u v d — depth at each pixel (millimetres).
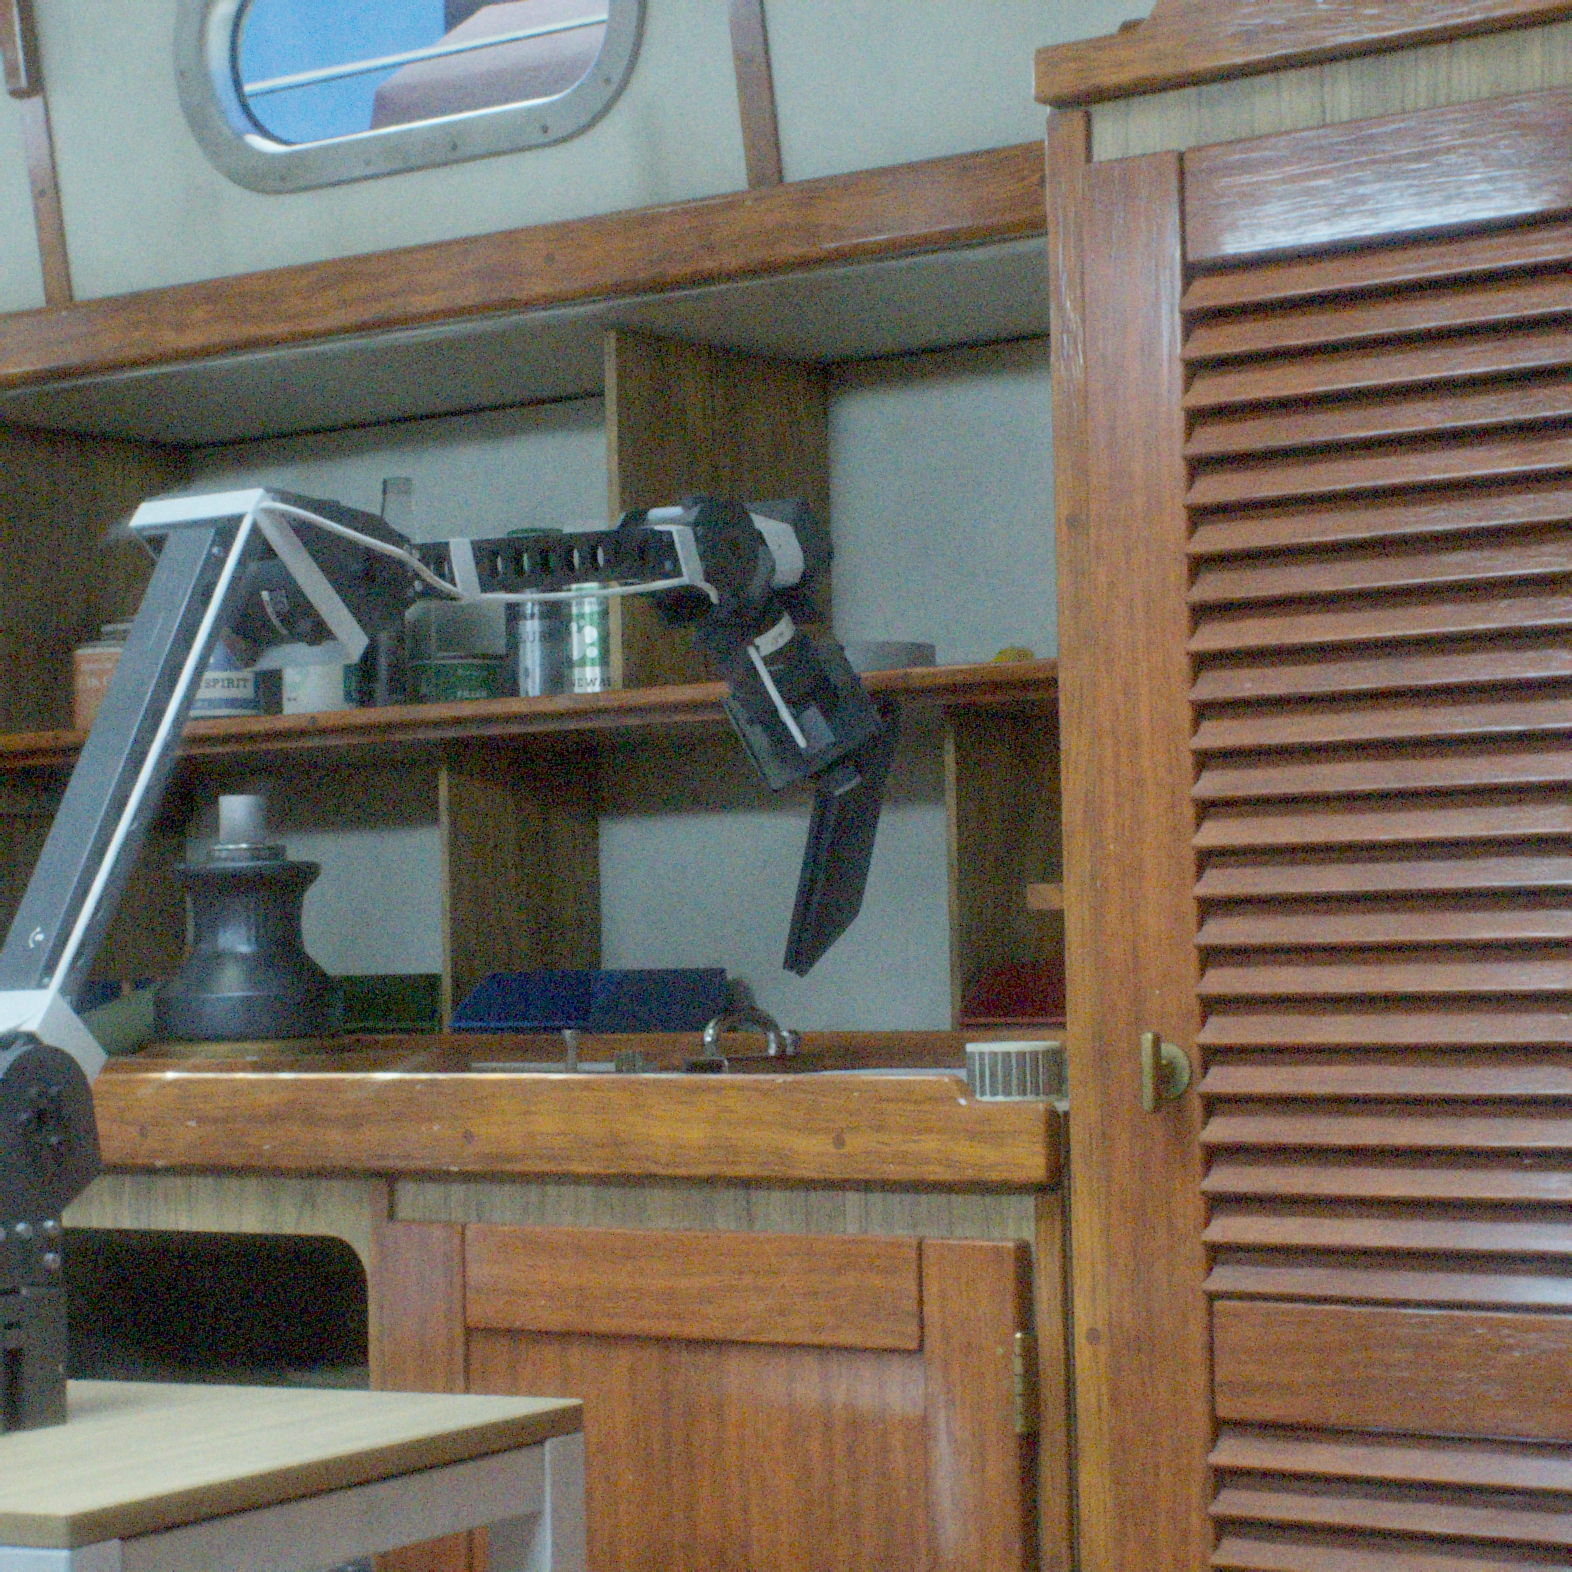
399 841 3407
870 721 2580
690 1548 2175
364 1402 1993
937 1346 2073
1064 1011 2915
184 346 3058
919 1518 2084
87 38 3110
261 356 3047
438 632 3386
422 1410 1952
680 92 2777
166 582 2079
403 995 3300
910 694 2747
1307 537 1951
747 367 3057
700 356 3009
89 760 2028
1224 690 1978
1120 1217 2007
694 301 2844
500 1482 1915
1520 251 1888
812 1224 2144
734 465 3038
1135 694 2009
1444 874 1905
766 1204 2163
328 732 3078
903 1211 2108
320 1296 2987
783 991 3156
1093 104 2052
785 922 3156
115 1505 1643
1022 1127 2040
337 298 2961
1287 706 1969
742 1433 2156
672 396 2979
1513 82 1908
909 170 2649
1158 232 2007
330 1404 1988
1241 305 1978
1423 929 1910
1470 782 1894
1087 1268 2031
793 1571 2133
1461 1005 1907
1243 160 1978
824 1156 2115
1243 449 1974
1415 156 1920
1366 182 1936
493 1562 1965
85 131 3126
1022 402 3031
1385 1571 1914
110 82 3102
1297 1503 1947
